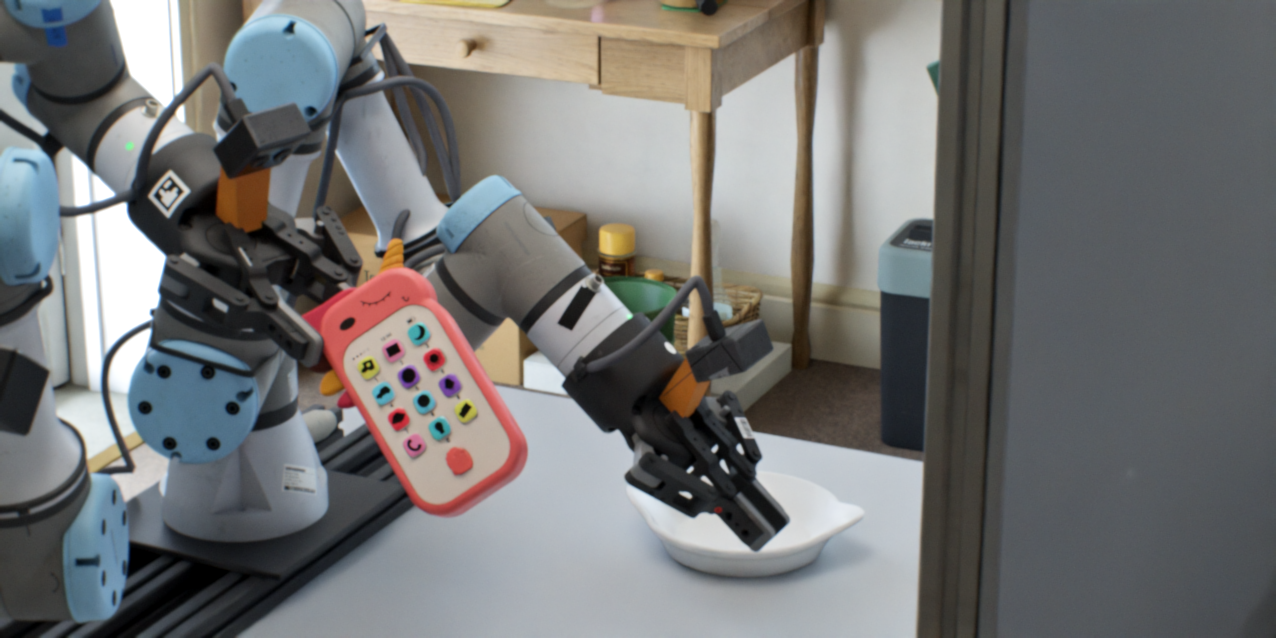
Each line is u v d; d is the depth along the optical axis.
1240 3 0.970
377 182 1.873
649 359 1.759
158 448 1.817
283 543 1.958
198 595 1.888
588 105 4.793
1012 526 0.788
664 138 4.749
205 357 1.792
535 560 2.017
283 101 1.733
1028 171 0.746
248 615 1.903
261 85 1.730
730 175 4.717
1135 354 0.899
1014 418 0.772
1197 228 0.958
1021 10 0.724
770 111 4.644
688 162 4.744
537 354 4.621
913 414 4.316
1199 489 1.032
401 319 1.553
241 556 1.937
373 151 1.865
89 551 1.548
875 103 4.555
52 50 1.594
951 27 0.735
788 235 4.707
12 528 1.526
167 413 1.807
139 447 4.350
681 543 1.982
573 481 2.160
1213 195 0.975
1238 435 1.089
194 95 4.359
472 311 1.787
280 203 1.784
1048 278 0.783
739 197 4.724
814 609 1.939
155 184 1.604
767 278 4.744
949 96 0.742
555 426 2.271
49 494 1.525
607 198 4.838
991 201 0.746
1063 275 0.798
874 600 1.953
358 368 1.552
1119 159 0.839
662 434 1.757
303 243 1.607
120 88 1.649
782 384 4.625
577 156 4.836
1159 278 0.915
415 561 2.015
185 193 1.594
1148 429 0.934
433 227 1.885
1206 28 0.924
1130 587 0.947
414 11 4.229
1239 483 1.107
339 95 1.836
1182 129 0.913
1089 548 0.881
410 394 1.546
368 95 1.856
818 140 4.623
